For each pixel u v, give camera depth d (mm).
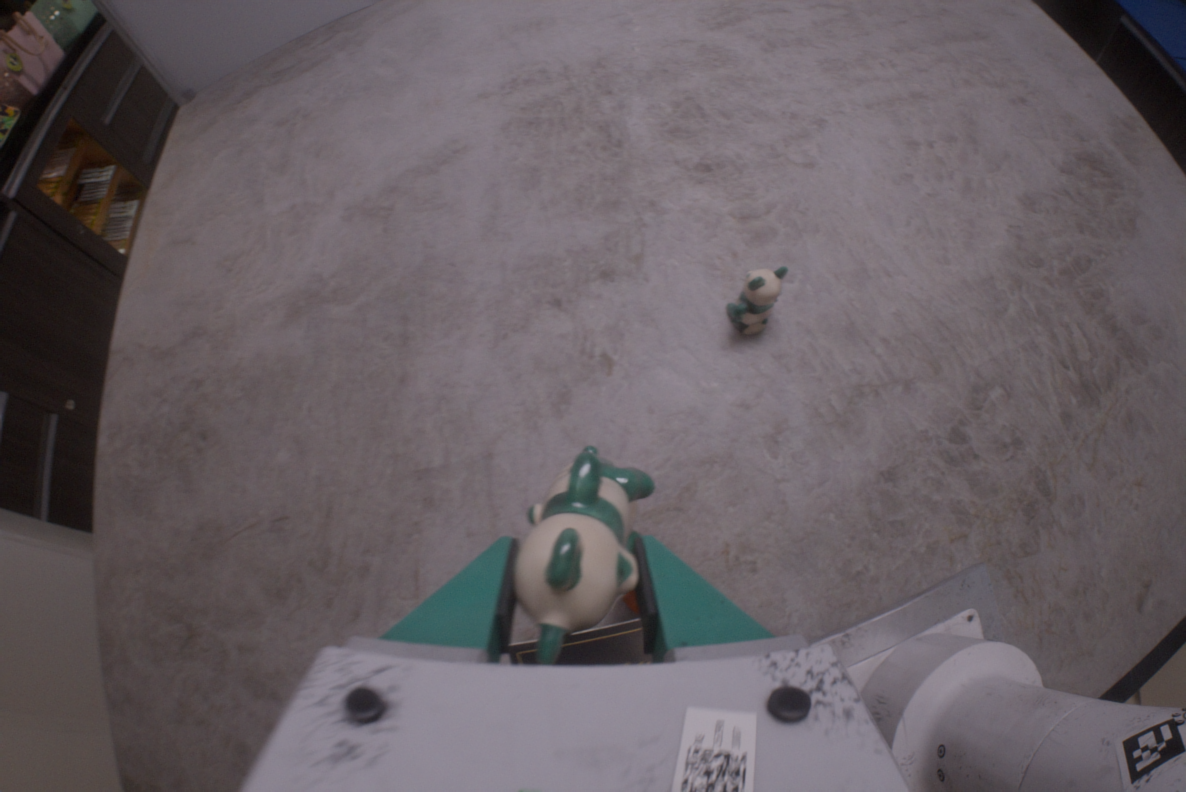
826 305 413
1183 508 252
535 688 63
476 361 448
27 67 966
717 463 380
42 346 1012
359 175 571
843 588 325
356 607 379
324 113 642
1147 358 318
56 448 997
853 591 322
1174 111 516
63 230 1133
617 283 454
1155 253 353
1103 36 837
